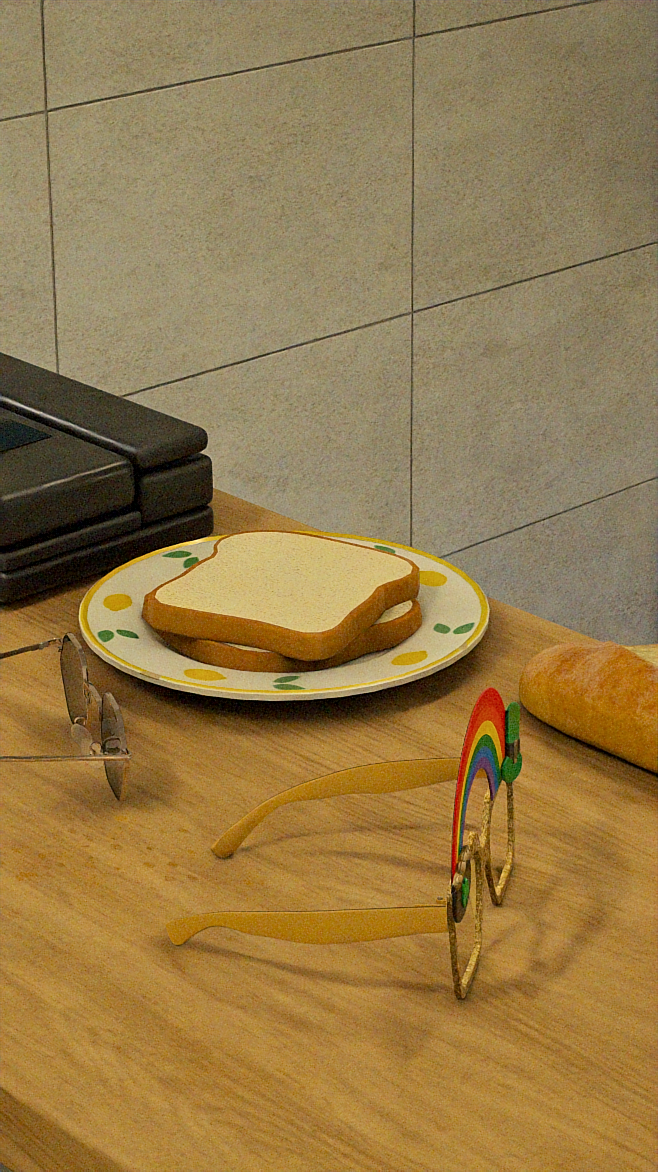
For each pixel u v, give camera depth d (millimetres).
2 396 1497
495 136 2501
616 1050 1011
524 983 1055
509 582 2694
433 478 2575
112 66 2177
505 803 1193
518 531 2681
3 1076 998
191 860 1147
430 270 2493
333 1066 1003
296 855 1151
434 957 1074
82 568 1411
